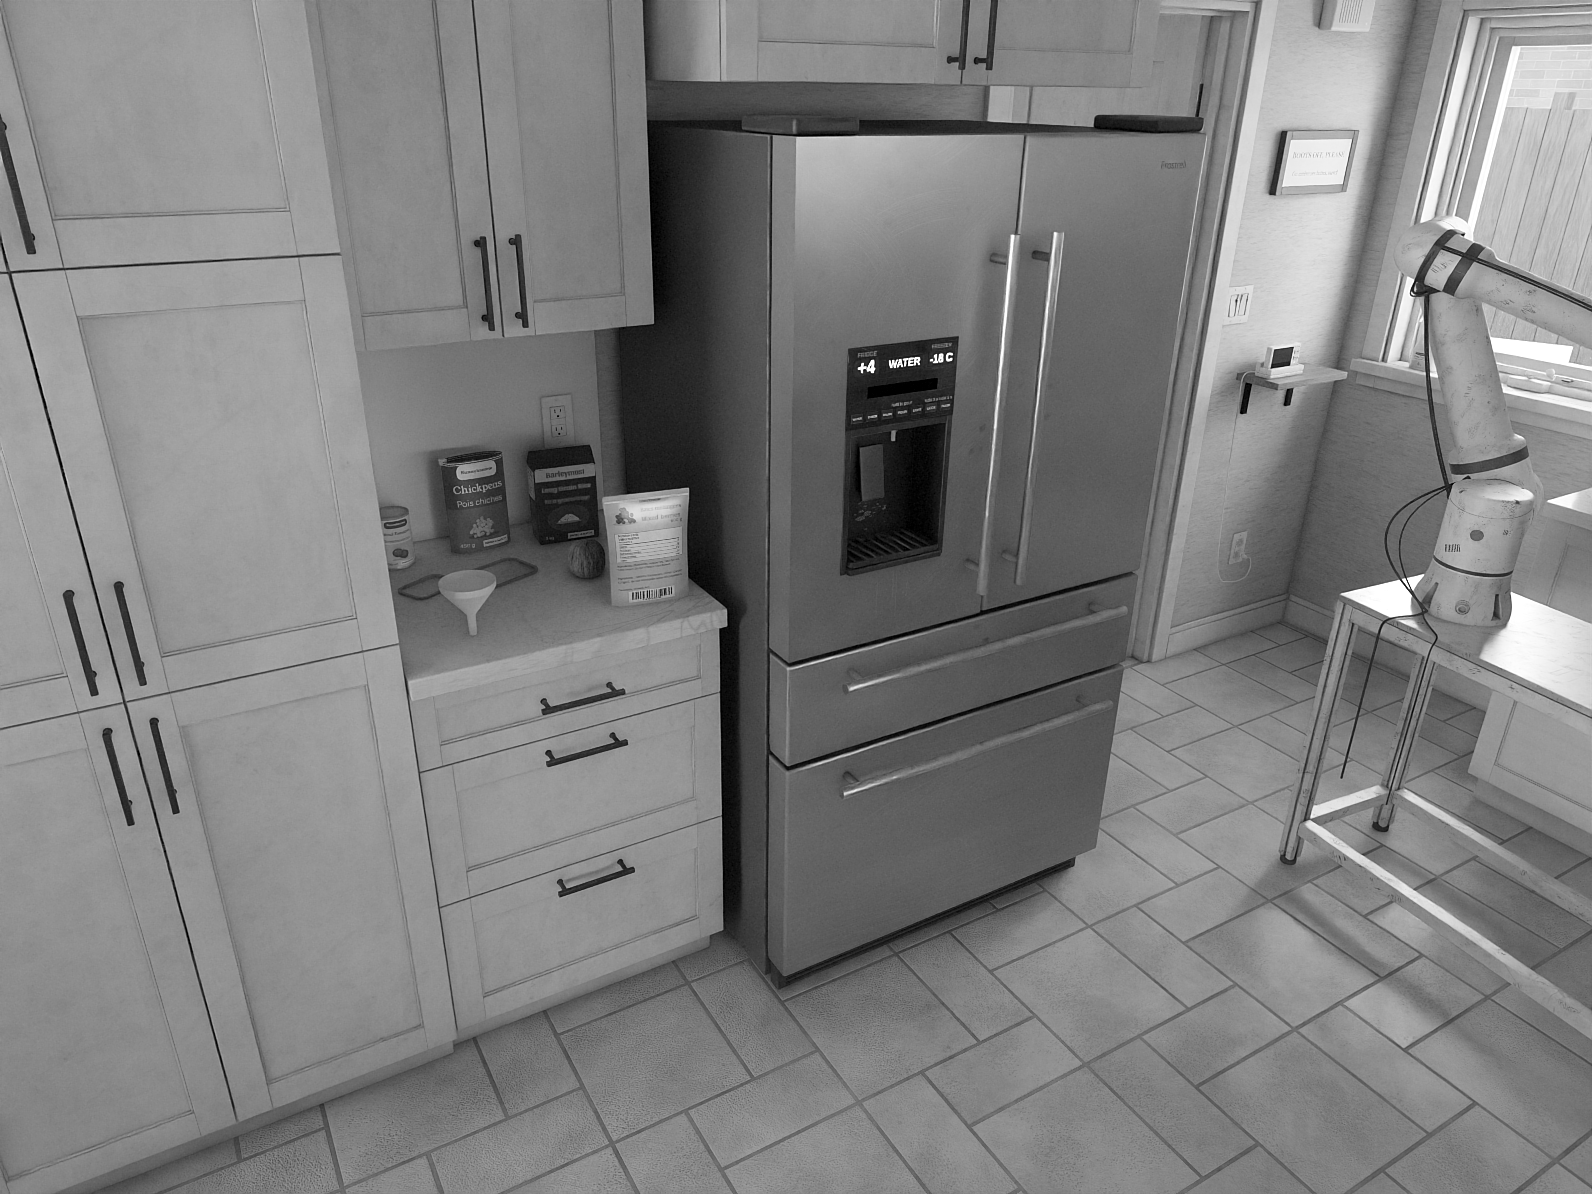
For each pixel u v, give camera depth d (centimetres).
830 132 173.5
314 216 155.4
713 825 237.6
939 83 199.8
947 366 200.3
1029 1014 243.3
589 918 230.7
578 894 226.9
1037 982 252.0
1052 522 229.3
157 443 156.6
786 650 207.0
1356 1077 229.2
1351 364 377.9
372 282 189.2
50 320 144.4
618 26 193.4
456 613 210.6
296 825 188.2
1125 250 212.1
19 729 160.4
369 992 207.7
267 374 160.5
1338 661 265.7
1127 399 227.3
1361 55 337.3
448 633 203.0
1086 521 234.5
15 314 142.4
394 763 192.3
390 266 189.7
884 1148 212.1
